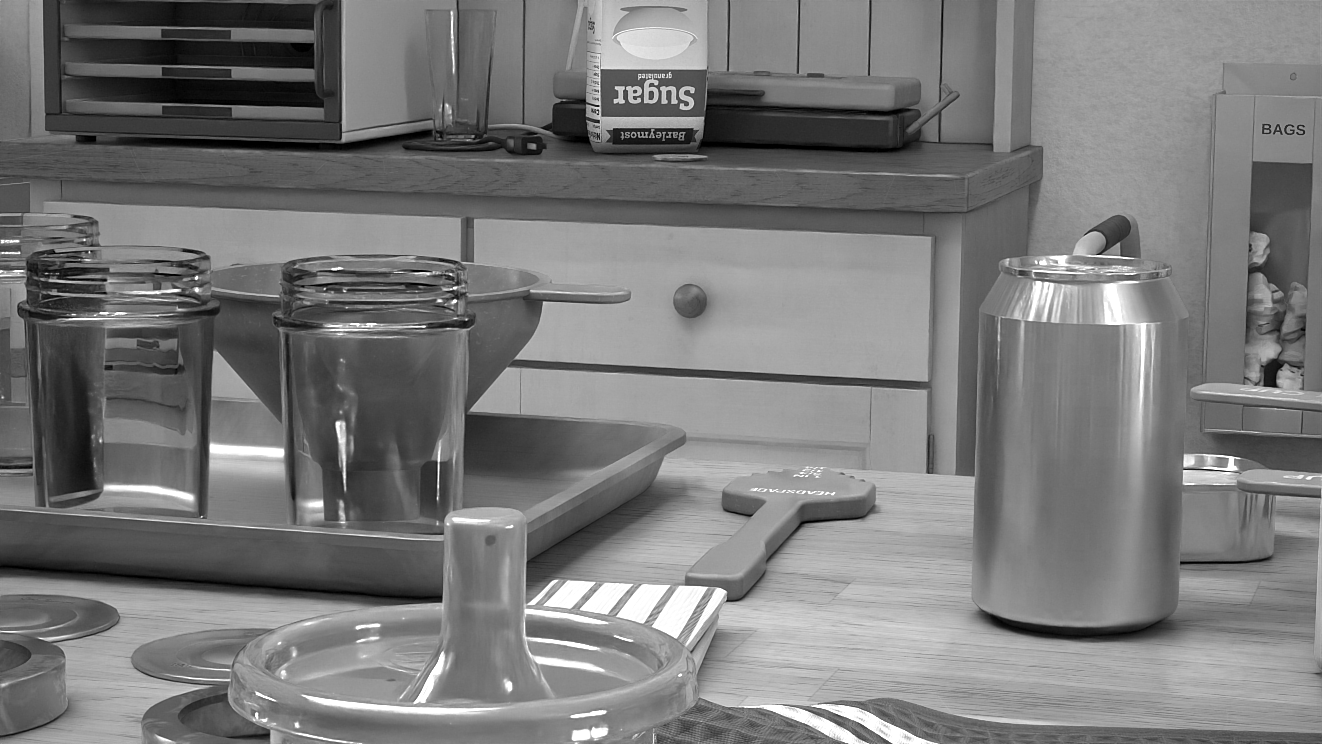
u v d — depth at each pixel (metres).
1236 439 3.248
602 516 1.117
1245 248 3.114
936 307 2.912
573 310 2.999
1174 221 3.237
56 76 3.108
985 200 2.928
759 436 2.960
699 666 0.874
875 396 2.920
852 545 1.068
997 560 0.934
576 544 1.064
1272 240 3.204
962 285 2.914
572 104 3.206
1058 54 3.249
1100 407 0.913
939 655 0.904
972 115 3.269
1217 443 3.255
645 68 3.015
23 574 1.003
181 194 3.129
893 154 3.093
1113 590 0.921
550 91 3.405
